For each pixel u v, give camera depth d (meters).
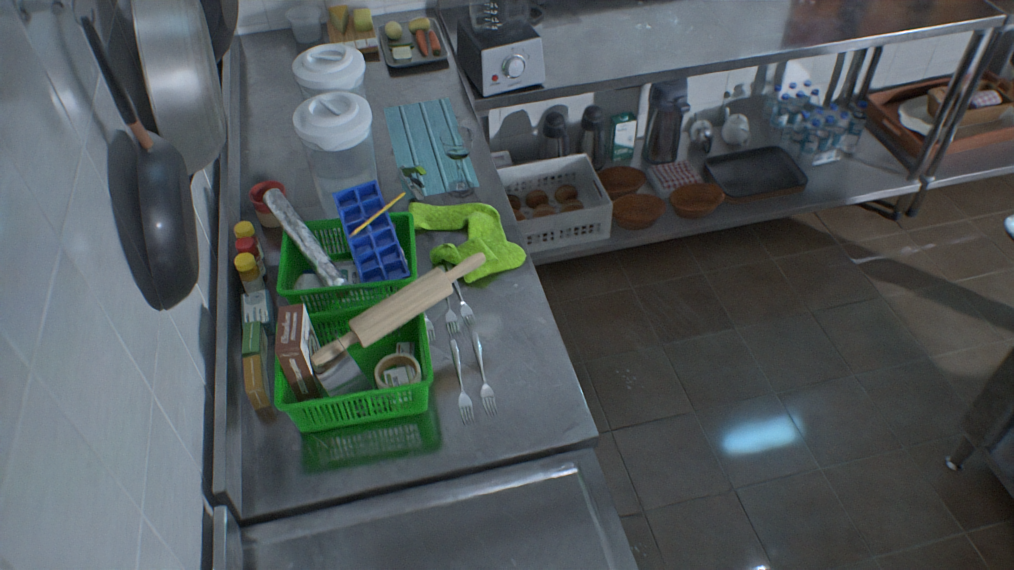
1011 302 2.849
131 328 1.101
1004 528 2.247
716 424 2.522
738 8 2.589
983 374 2.628
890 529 2.255
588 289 2.959
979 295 2.878
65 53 1.049
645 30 2.505
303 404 1.379
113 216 1.116
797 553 2.213
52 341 0.842
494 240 1.821
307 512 1.395
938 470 2.383
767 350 2.728
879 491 2.340
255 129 2.181
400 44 2.465
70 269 0.927
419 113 2.210
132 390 1.057
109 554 0.883
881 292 2.902
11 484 0.704
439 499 1.376
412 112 2.215
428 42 2.490
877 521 2.274
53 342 0.844
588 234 2.824
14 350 0.755
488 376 1.554
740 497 2.339
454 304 1.693
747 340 2.762
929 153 2.928
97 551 0.854
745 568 2.188
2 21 0.870
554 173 2.983
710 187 2.952
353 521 1.354
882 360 2.682
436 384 1.544
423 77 2.346
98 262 1.023
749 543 2.239
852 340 2.747
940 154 2.952
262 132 2.170
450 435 1.460
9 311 0.760
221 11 1.834
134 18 1.209
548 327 1.639
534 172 2.955
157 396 1.158
